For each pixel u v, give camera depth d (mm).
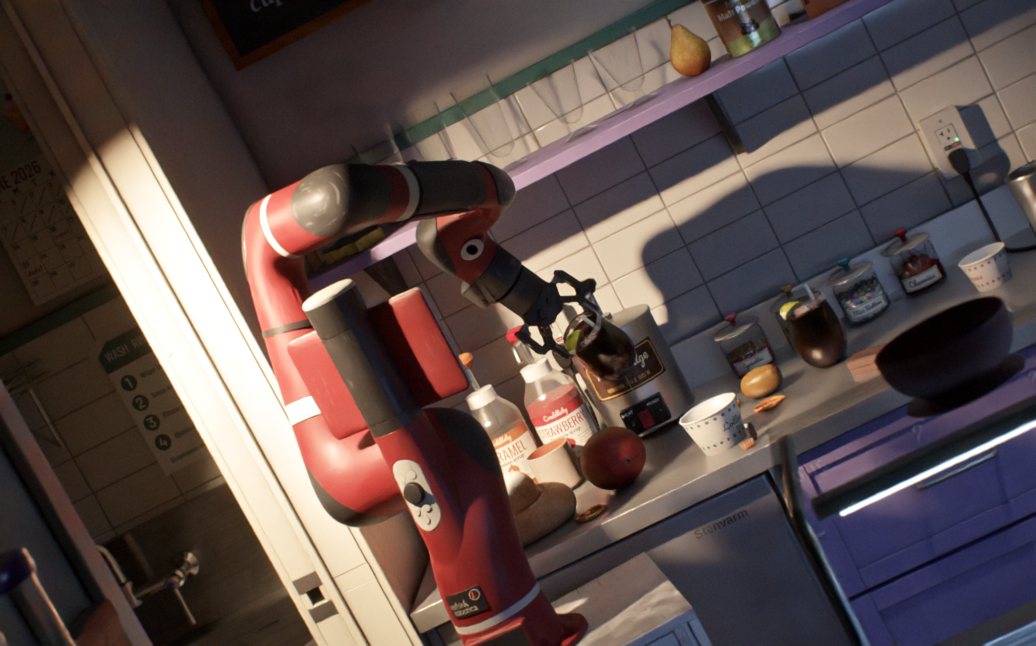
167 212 3588
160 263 3606
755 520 3670
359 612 3710
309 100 4197
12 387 4351
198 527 4341
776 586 3692
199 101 4056
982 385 1953
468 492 3258
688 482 3641
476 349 4271
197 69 4146
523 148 4180
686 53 3970
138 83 3748
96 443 4363
